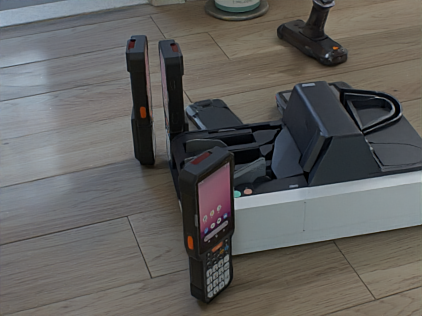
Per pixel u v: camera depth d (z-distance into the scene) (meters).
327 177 1.072
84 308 1.008
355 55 1.616
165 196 1.213
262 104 1.451
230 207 0.962
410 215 1.112
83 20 1.816
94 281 1.053
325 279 1.042
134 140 1.254
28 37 1.744
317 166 1.073
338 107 1.130
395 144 1.143
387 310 0.988
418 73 1.540
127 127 1.395
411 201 1.097
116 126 1.399
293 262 1.073
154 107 1.455
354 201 1.074
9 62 1.638
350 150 1.069
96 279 1.056
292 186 1.071
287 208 1.056
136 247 1.112
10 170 1.288
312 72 1.555
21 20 1.817
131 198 1.211
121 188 1.235
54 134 1.382
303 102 1.155
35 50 1.684
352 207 1.080
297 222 1.074
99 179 1.258
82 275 1.064
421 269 1.051
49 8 1.874
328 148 1.062
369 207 1.087
